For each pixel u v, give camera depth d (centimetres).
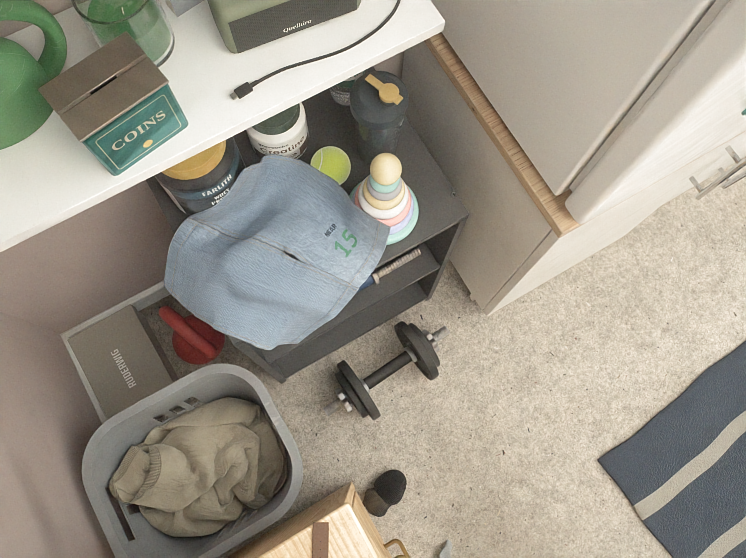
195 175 90.3
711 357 164.5
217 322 101.2
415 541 151.6
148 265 146.9
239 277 99.4
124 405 148.0
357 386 145.0
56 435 123.7
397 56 123.5
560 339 164.8
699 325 166.6
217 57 72.9
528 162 98.8
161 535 129.6
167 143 70.0
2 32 72.5
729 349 165.2
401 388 160.8
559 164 89.2
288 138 100.6
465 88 101.9
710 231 173.5
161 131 67.7
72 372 149.3
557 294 168.0
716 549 151.8
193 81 72.0
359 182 108.1
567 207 93.4
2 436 104.6
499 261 129.7
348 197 99.7
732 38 52.9
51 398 130.6
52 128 70.2
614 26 65.0
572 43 72.7
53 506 108.3
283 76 72.4
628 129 71.5
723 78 56.6
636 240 172.3
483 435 158.2
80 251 125.0
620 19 63.7
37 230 68.3
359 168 108.8
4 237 66.8
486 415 159.5
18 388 119.0
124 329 152.6
